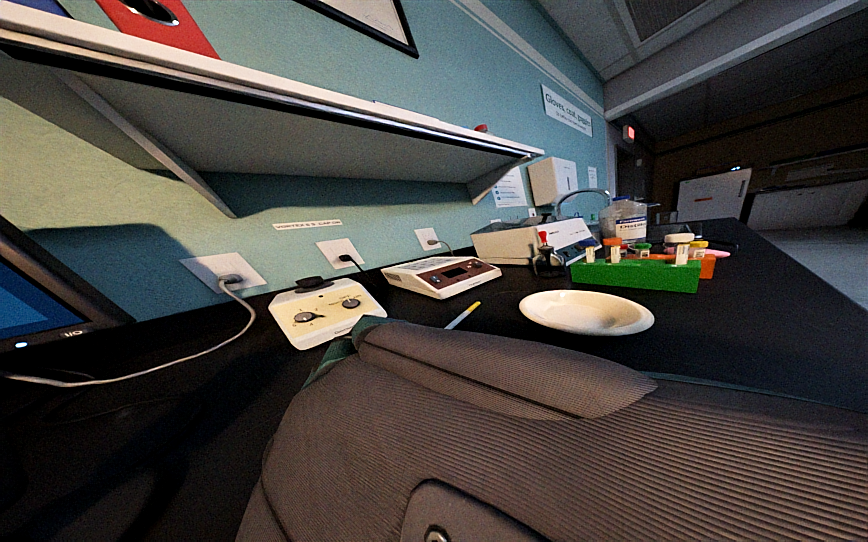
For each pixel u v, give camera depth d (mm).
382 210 545
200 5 324
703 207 2912
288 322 236
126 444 141
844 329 140
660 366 134
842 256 1457
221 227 363
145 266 317
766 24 1003
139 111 202
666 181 3378
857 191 2108
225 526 87
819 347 129
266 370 208
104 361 293
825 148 2350
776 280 225
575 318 204
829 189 2206
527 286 342
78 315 191
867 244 1606
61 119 197
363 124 272
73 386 229
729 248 374
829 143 2319
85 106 187
